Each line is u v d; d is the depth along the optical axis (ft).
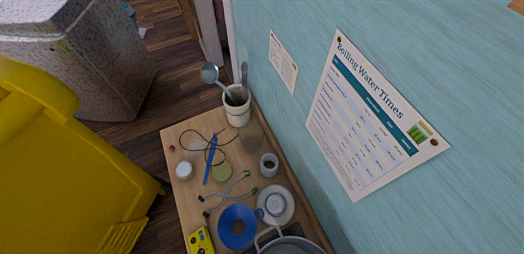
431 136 0.811
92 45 4.746
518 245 0.685
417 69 0.780
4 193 2.190
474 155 0.707
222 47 8.203
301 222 2.574
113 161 3.334
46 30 3.991
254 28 2.239
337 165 1.576
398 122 0.931
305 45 1.434
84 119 6.594
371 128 1.103
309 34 1.345
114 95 5.543
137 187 4.191
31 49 4.205
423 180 0.922
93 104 5.685
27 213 2.444
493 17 0.558
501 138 0.628
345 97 1.217
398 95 0.884
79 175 2.912
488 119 0.639
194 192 2.741
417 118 0.839
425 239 1.030
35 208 2.508
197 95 7.083
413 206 1.026
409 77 0.819
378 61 0.927
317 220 2.418
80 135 2.695
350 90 1.155
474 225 0.790
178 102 6.937
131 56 6.040
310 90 1.585
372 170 1.213
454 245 0.896
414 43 0.758
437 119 0.775
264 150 3.039
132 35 6.009
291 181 2.742
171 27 8.845
